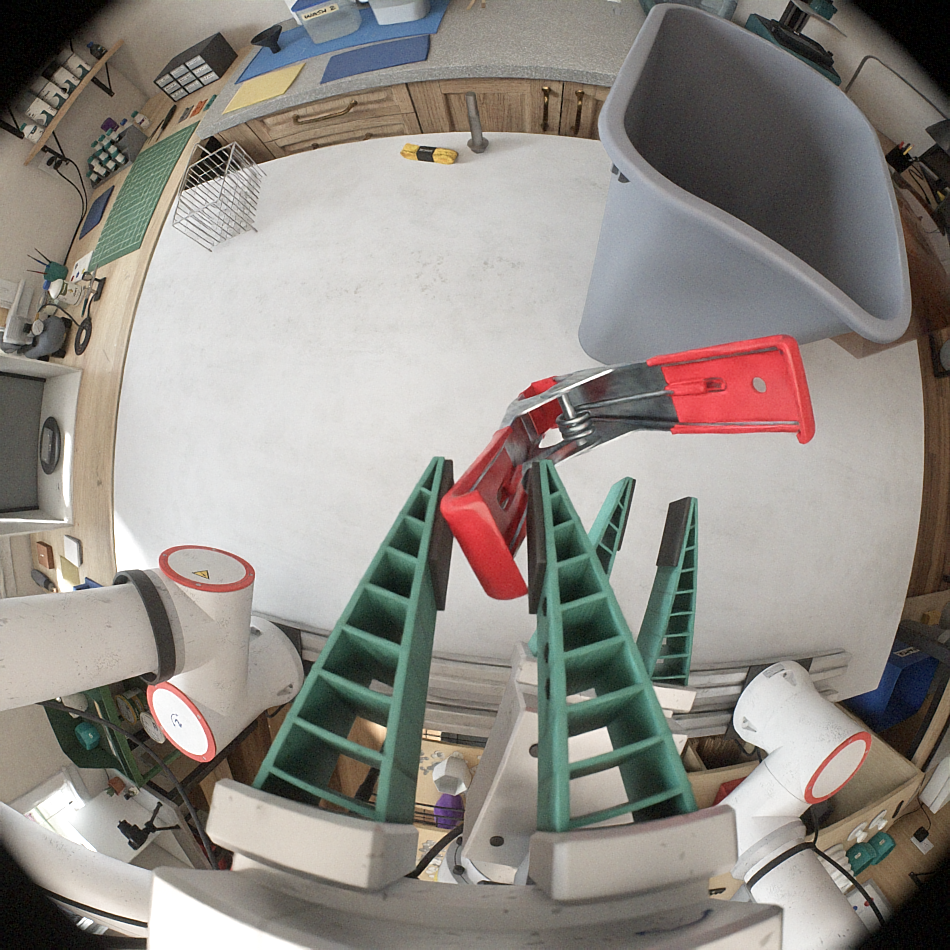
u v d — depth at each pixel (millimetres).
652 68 174
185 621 297
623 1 446
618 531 164
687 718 484
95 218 639
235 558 416
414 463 546
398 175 538
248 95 536
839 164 166
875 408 474
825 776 253
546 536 84
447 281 536
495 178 525
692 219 139
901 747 717
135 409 595
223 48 517
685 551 171
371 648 67
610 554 164
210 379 574
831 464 489
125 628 239
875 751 536
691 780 679
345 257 548
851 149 144
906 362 458
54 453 631
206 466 578
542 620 82
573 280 521
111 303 631
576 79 506
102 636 212
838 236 184
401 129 748
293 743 51
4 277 431
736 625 511
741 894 338
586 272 519
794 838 224
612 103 134
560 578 80
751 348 94
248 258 564
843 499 487
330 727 64
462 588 545
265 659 466
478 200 528
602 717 64
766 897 171
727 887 361
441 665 510
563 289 522
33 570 666
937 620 926
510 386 533
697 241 167
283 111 607
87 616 207
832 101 126
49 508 666
